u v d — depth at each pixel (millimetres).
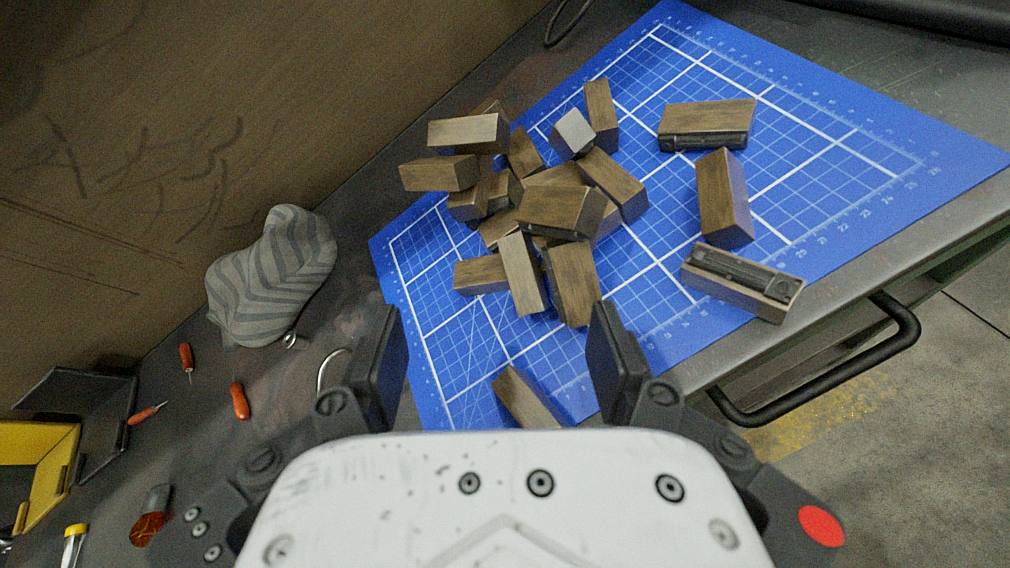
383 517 70
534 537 68
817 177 180
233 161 328
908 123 170
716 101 201
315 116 327
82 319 381
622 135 241
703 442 104
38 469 455
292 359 318
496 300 239
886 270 158
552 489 74
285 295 320
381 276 299
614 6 296
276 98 306
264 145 328
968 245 277
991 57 169
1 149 263
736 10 241
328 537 68
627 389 119
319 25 282
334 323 310
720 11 247
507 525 70
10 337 365
